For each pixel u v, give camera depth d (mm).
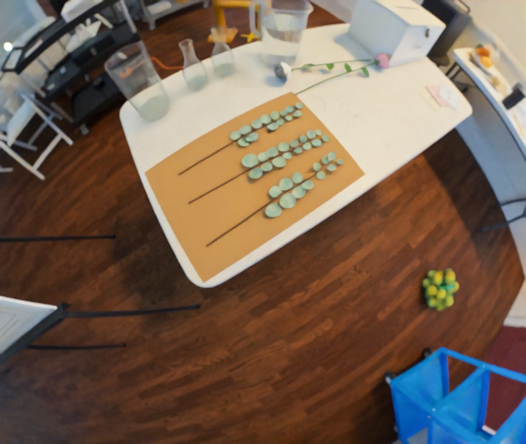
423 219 1236
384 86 556
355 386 1005
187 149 485
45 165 1268
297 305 1116
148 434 870
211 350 1049
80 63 868
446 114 551
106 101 1187
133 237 1169
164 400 954
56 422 759
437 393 849
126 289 1101
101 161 1273
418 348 1052
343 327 1091
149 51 1538
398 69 584
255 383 1011
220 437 906
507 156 1051
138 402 933
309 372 1031
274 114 499
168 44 1555
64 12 460
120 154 1285
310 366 1039
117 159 1276
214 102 518
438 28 431
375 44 552
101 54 897
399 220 1230
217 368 1025
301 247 1183
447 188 1295
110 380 954
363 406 968
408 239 1205
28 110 897
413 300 1123
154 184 465
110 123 1344
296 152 478
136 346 1028
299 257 1171
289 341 1072
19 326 257
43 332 289
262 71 547
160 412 929
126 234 1171
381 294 1132
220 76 540
